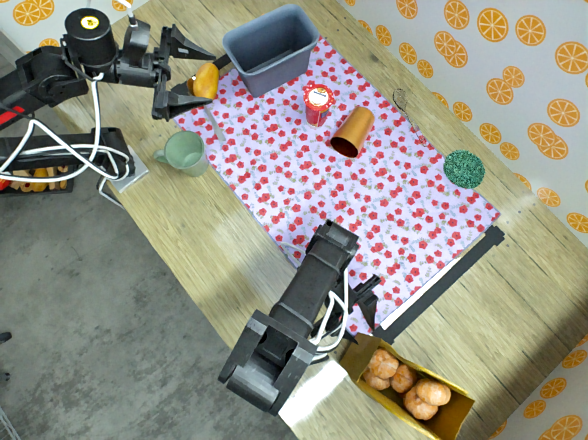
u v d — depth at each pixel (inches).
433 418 28.39
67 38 22.24
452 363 33.35
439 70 36.89
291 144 38.29
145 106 39.28
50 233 66.53
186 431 58.99
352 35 41.53
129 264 65.30
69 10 37.28
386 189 37.20
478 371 33.19
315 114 35.52
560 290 34.93
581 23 23.69
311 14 42.18
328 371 33.15
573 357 32.61
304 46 37.77
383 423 32.14
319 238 23.57
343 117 39.05
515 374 33.13
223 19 41.96
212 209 36.64
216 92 38.46
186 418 59.45
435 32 34.15
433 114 39.25
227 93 39.65
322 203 36.81
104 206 67.78
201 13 42.14
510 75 30.67
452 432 24.81
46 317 63.03
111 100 39.44
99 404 59.82
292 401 32.54
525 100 31.05
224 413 59.67
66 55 23.55
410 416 27.89
